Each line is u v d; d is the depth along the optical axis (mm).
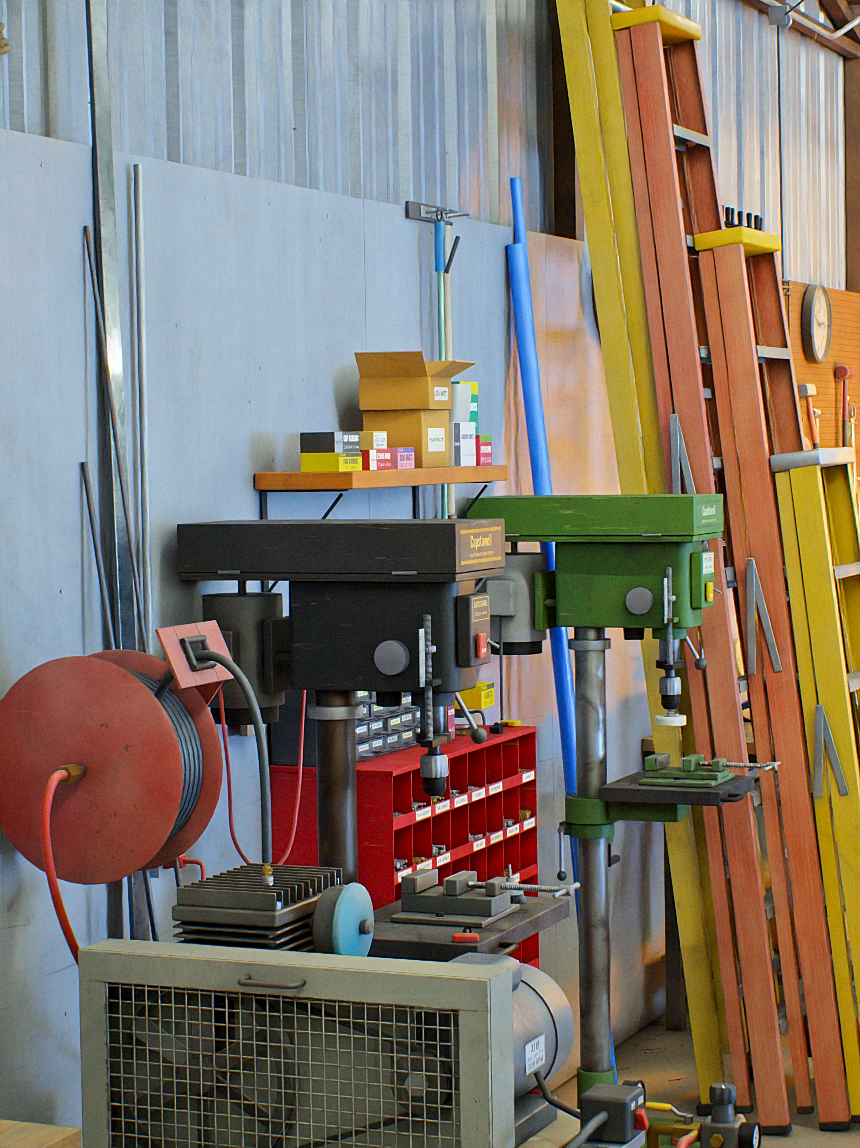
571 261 7246
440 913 4879
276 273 5511
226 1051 4155
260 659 5053
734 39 9113
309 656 4982
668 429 6792
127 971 4162
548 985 4338
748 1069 6723
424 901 4937
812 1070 7346
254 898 4234
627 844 7725
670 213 6780
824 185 10334
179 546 5024
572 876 7271
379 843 5367
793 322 9401
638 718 7819
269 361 5481
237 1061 4161
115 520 4813
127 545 4852
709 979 6846
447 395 5857
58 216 4682
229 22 5576
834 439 9979
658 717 6366
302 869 4459
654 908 7972
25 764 4393
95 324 4806
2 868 4515
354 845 5041
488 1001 3911
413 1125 4082
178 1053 4199
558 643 6726
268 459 5478
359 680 4944
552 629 6732
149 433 4998
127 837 4319
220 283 5271
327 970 4016
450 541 4791
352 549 4873
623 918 7692
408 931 4822
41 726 4376
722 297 6818
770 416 7173
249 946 4258
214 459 5249
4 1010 4522
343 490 5356
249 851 5401
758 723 6786
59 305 4686
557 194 7347
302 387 5631
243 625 5040
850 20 10390
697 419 6750
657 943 8001
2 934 4515
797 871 6733
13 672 4546
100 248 4793
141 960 4151
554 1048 4278
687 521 6209
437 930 4827
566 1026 4321
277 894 4246
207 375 5220
